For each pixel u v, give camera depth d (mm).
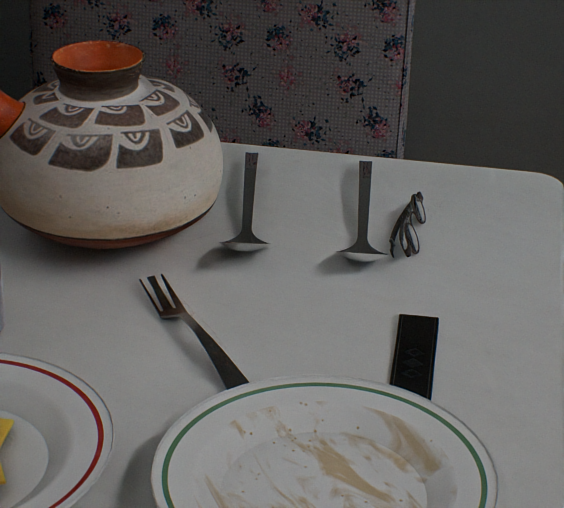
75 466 804
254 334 980
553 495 822
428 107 1991
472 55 1941
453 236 1129
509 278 1067
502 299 1037
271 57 1609
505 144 1997
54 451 833
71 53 1069
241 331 983
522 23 1907
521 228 1146
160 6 1615
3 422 850
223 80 1630
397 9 1565
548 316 1015
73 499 772
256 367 941
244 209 1137
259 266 1072
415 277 1064
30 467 824
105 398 901
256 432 854
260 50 1609
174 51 1630
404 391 880
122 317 996
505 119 1979
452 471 812
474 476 805
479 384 930
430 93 1980
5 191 1038
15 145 1027
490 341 981
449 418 855
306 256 1090
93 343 963
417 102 1990
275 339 975
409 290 1045
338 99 1613
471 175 1241
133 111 1028
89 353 951
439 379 934
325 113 1621
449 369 946
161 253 1087
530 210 1178
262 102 1630
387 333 987
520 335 990
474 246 1114
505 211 1175
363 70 1595
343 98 1611
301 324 995
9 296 1019
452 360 956
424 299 1033
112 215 1011
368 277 1062
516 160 2006
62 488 784
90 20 1639
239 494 807
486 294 1043
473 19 1916
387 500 806
